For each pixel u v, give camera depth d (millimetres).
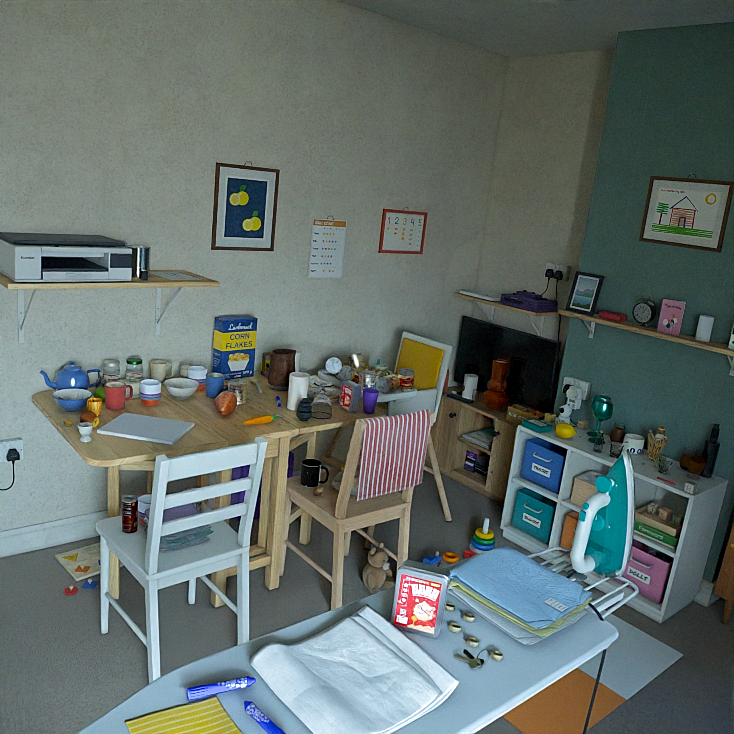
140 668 2317
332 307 3682
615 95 3220
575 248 3806
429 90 3718
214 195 3073
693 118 2946
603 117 3600
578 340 3500
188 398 2890
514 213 4108
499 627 1268
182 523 2118
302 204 3391
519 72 3987
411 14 3317
